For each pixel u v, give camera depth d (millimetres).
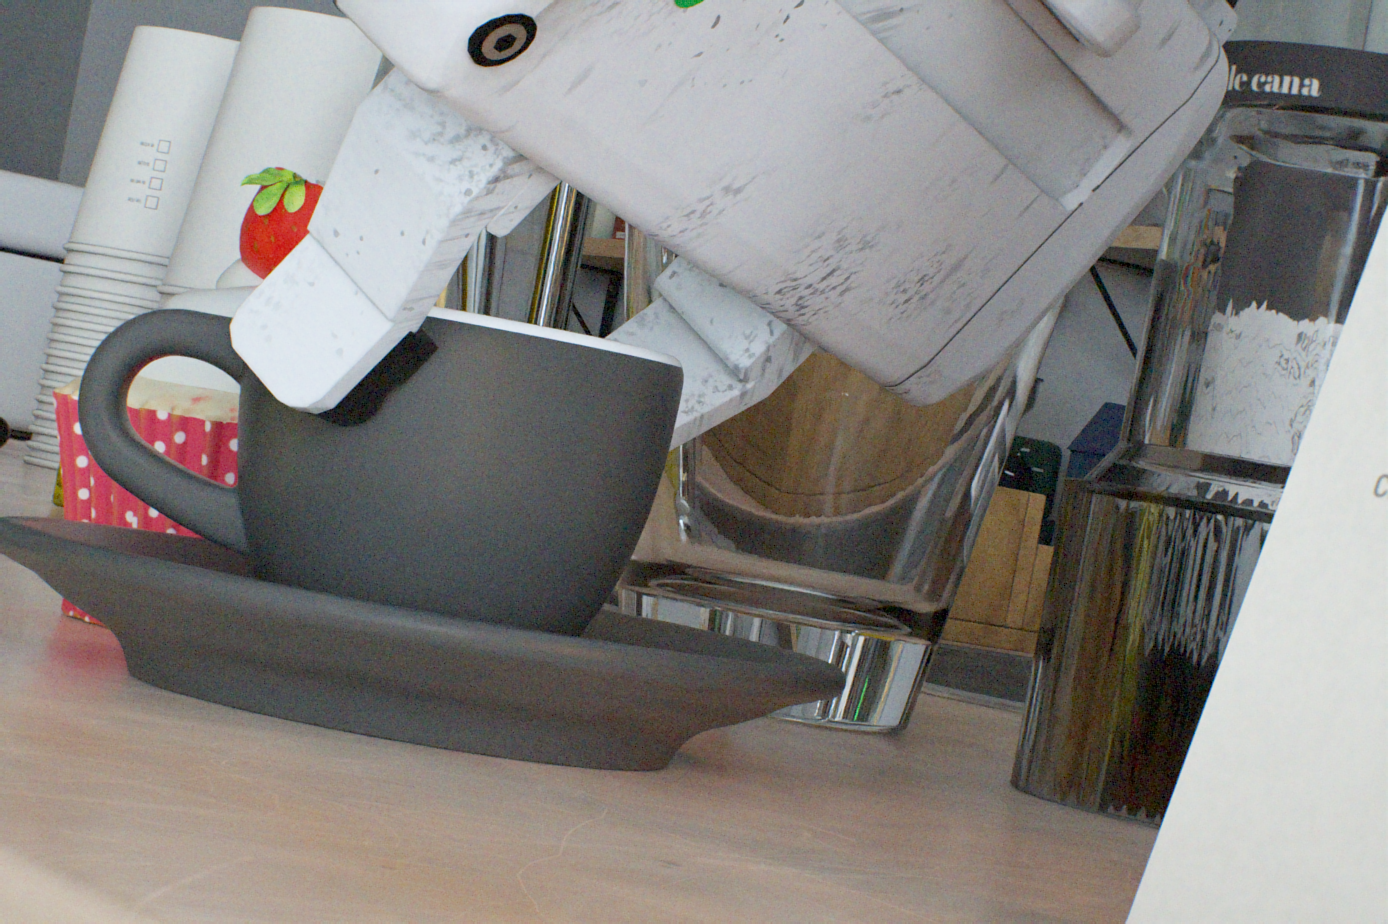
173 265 1318
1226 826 309
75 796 344
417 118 451
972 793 561
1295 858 303
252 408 491
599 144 440
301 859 327
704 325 539
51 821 322
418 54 407
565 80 423
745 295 504
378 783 408
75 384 585
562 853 371
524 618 486
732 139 462
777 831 438
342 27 1307
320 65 1304
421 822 376
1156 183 566
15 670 470
